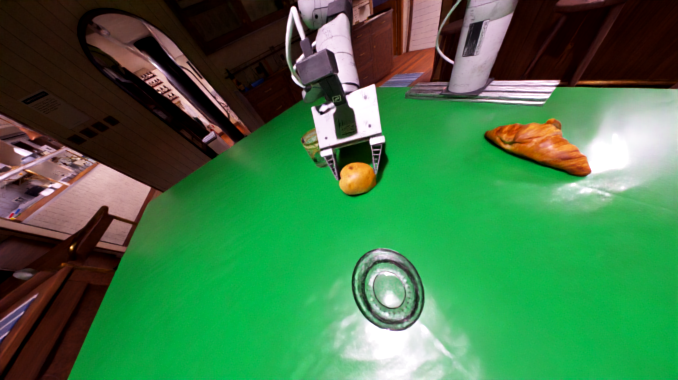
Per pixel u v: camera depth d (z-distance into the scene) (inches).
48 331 16.32
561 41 42.79
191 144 79.76
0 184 113.02
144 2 53.27
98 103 56.67
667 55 33.73
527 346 5.81
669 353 4.72
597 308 5.79
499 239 8.21
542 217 8.17
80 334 18.02
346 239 11.21
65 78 50.28
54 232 65.10
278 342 8.61
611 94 11.33
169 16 57.95
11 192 122.90
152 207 28.02
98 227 30.69
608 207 7.49
